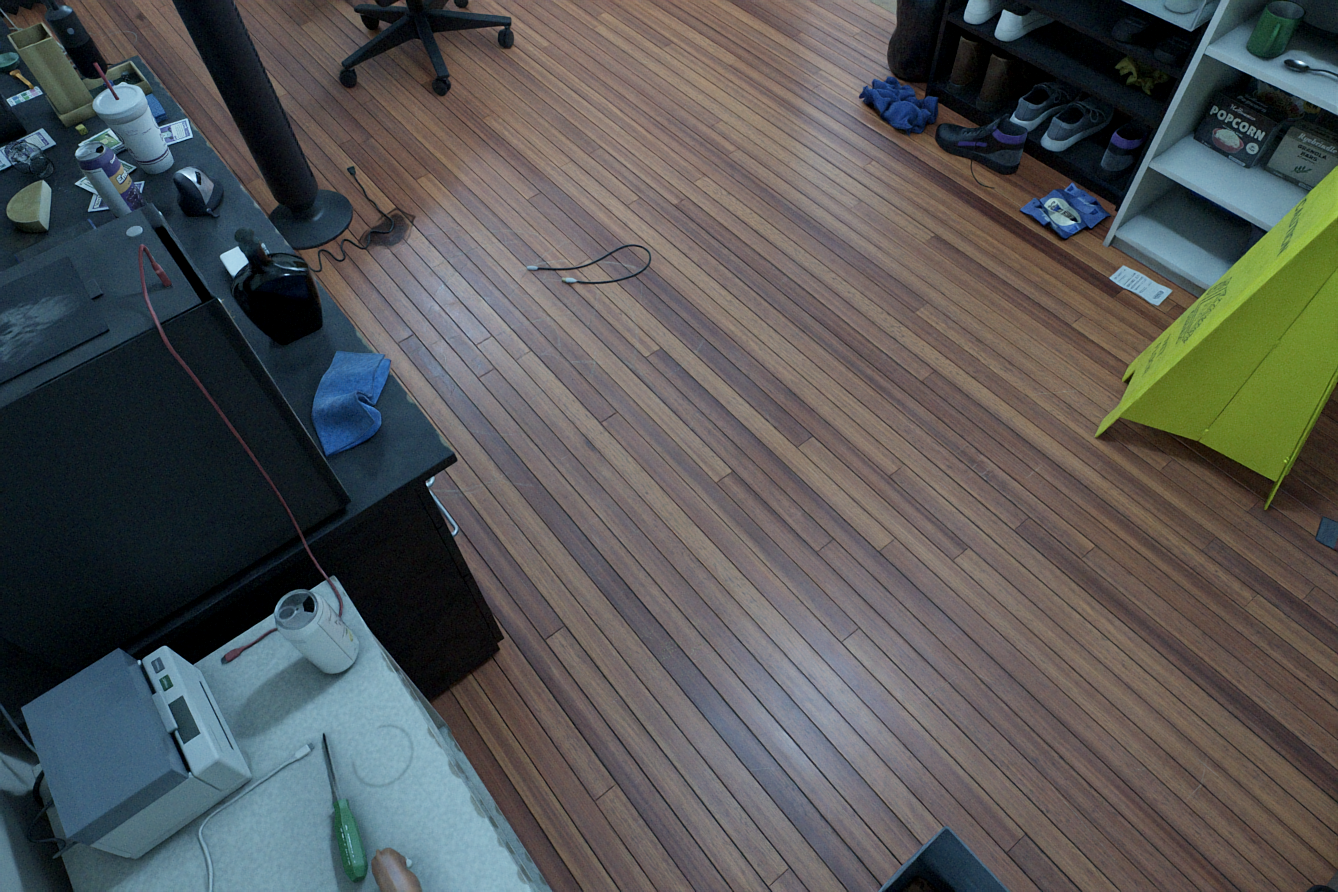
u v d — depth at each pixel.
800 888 1.689
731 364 2.429
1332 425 2.207
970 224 2.686
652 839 1.753
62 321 0.957
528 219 2.813
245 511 1.206
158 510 1.110
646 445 2.292
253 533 1.243
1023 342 2.414
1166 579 2.001
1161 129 2.271
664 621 2.013
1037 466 2.189
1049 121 2.835
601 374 2.435
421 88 3.255
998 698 1.871
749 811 1.772
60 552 1.058
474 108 3.166
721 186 2.851
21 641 1.108
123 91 1.746
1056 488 2.154
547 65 3.292
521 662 1.977
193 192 1.715
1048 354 2.386
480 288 2.651
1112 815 1.730
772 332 2.486
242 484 1.170
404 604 1.607
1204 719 1.823
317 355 1.529
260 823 1.122
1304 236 1.622
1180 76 2.310
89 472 1.011
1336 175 1.654
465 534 2.173
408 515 1.442
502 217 2.826
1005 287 2.532
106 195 1.686
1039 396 2.309
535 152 3.004
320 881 1.079
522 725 1.897
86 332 0.945
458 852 1.089
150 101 1.972
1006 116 2.725
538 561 2.118
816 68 3.185
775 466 2.233
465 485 2.254
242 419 1.100
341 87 3.288
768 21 3.374
